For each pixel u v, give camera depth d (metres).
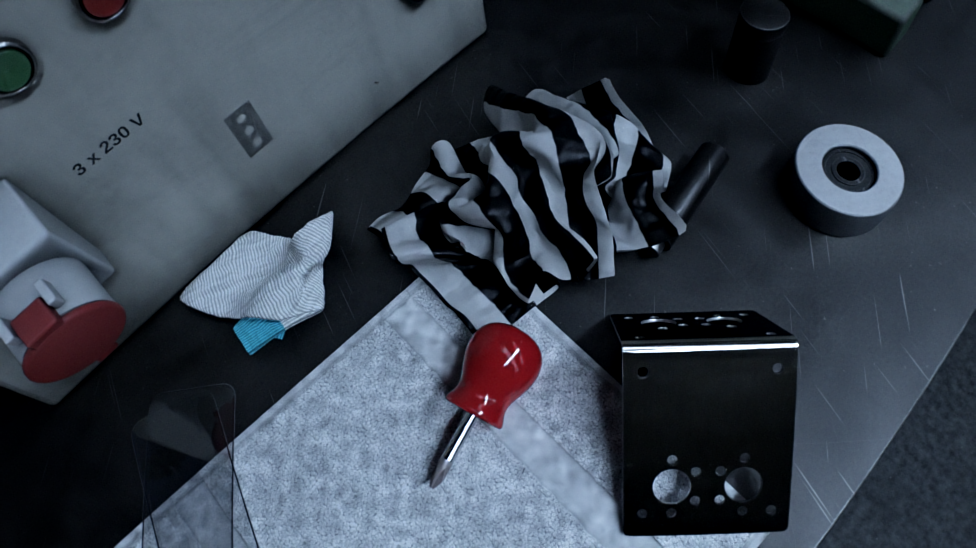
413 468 0.404
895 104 0.491
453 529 0.386
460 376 0.427
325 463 0.411
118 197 0.386
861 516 1.161
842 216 0.423
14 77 0.284
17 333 0.304
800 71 0.514
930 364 0.400
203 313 0.473
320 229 0.442
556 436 0.404
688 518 0.367
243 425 0.432
